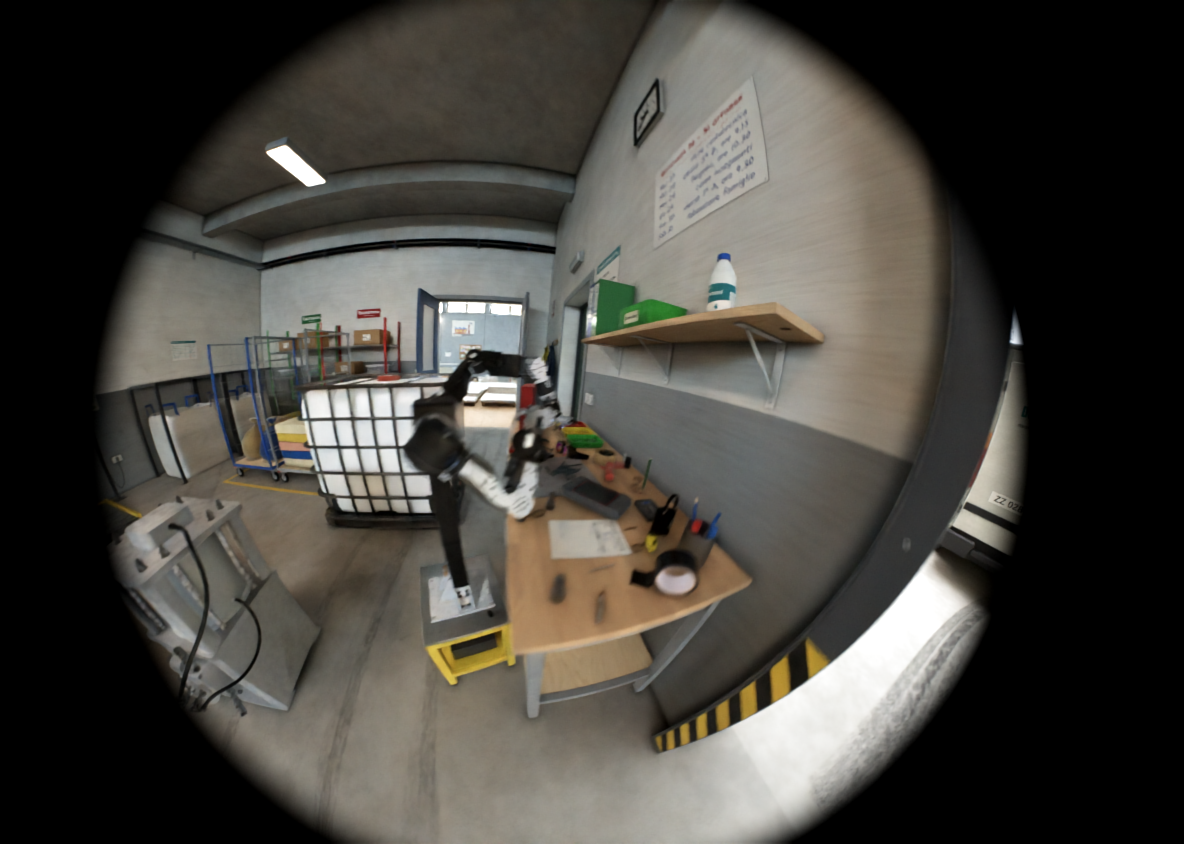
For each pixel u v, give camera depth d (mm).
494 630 659
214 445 1489
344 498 1359
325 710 382
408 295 3204
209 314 1431
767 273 401
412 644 806
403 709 517
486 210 2898
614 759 439
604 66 698
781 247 346
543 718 596
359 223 2534
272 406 3026
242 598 364
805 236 283
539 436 587
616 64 668
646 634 841
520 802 290
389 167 1582
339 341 3100
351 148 1154
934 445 105
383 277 2991
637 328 681
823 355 309
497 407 6339
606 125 1136
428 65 581
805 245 291
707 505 636
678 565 388
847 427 271
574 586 438
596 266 1587
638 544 568
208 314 1414
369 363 3384
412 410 482
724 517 565
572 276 2309
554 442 1314
